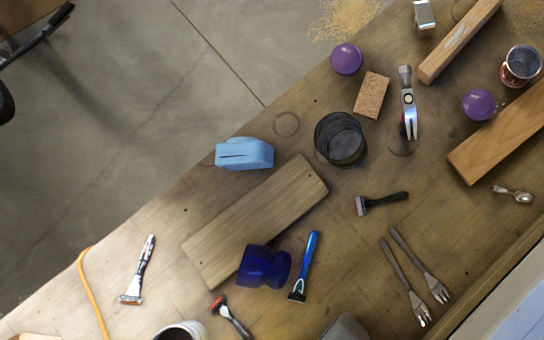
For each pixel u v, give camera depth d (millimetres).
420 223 1207
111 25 2275
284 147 1248
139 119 2170
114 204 2082
